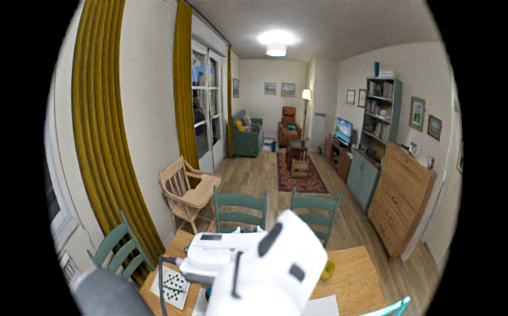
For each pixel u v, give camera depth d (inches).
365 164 67.84
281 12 57.83
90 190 11.93
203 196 38.74
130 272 17.18
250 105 196.08
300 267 3.40
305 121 176.94
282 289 3.06
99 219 14.14
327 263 18.67
